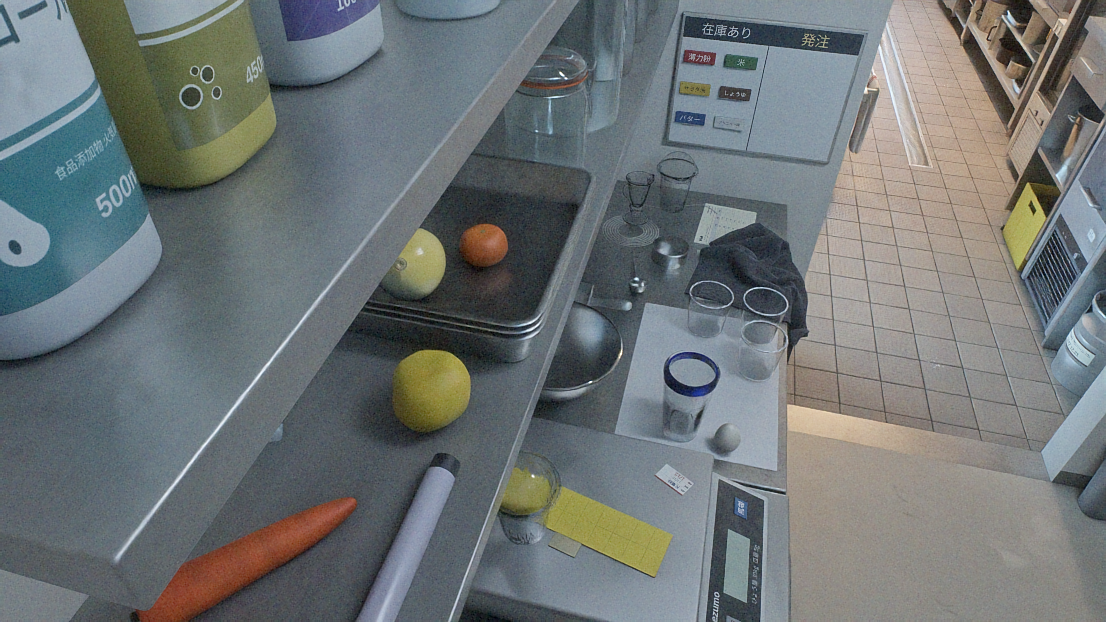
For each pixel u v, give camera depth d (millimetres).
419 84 373
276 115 343
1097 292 2487
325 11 348
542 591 910
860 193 3503
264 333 226
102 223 217
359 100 357
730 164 1806
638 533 973
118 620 498
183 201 284
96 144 211
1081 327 2433
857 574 1965
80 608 504
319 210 281
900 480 2207
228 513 565
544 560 943
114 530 172
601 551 951
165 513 181
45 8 188
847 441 2320
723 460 1197
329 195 289
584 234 869
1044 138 2991
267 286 244
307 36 348
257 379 212
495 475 598
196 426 197
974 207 3431
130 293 234
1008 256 3125
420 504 546
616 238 1680
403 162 311
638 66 1270
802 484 2189
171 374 212
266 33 345
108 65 254
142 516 176
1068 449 2151
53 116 194
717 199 1825
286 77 359
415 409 598
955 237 3229
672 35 1640
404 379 605
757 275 1544
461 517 567
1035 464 2263
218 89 277
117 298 229
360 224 274
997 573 1974
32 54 185
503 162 881
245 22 289
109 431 195
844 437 2333
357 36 375
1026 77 3884
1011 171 3703
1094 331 2387
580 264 823
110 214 219
